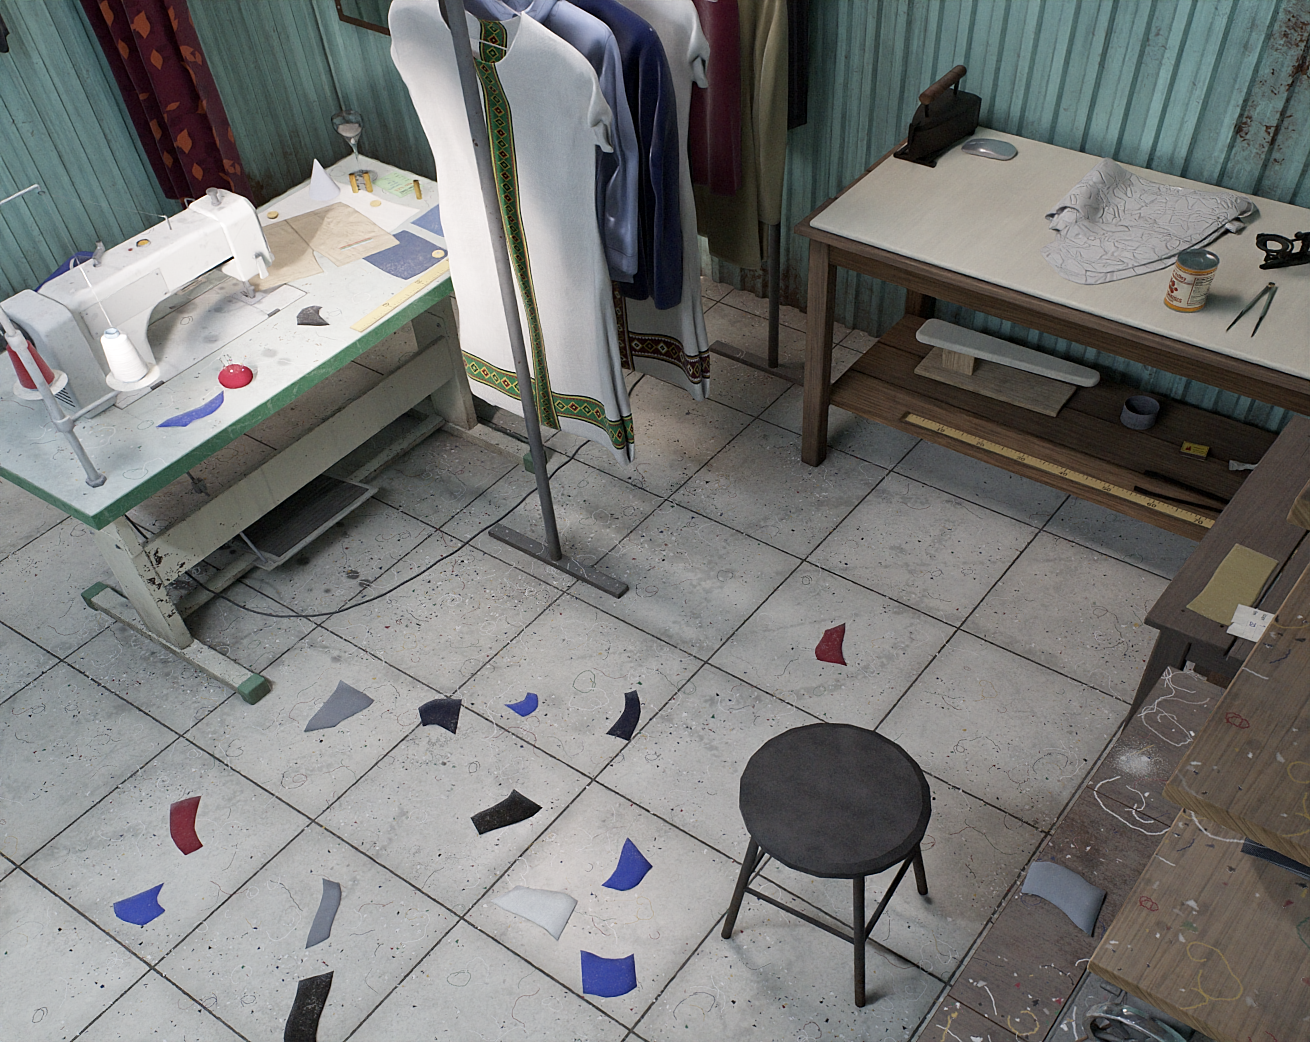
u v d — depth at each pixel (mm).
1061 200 2896
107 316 2599
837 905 2643
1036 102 3108
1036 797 2791
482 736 2968
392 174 3243
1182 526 3014
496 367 2975
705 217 3075
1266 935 1151
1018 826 2746
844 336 3901
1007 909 1825
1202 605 2177
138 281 2618
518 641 3154
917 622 3132
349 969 2606
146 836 2840
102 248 2628
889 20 3186
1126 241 2792
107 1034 2548
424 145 4505
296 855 2786
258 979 2604
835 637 3108
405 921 2668
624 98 2336
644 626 3166
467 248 2753
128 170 4110
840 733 2363
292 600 3284
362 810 2852
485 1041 2493
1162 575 3197
